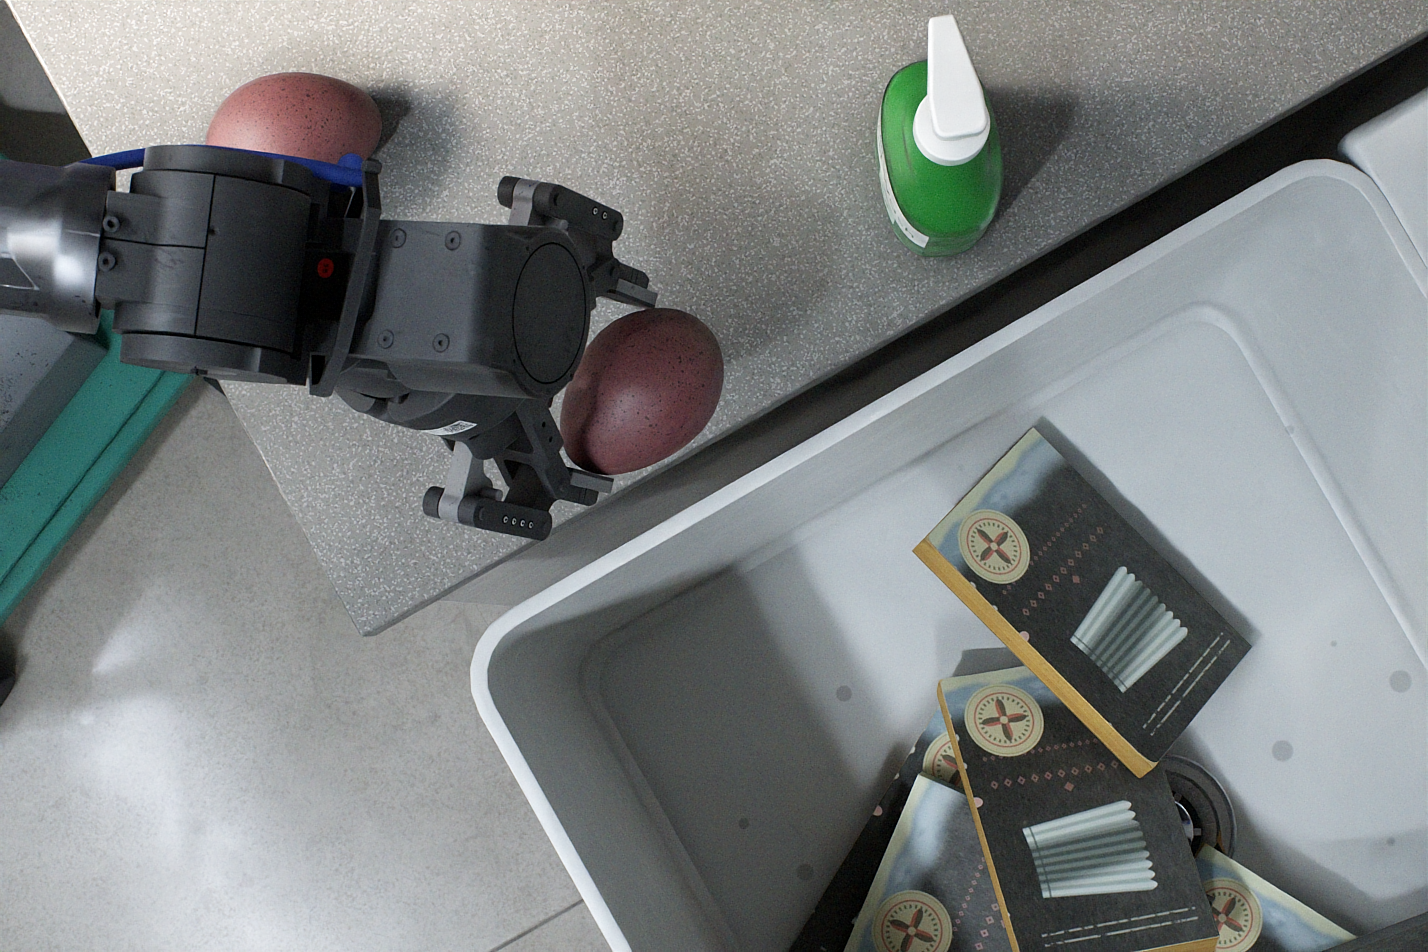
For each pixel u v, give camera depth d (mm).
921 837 1577
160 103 1291
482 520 1093
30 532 1961
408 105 1291
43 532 1978
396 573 1279
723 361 1284
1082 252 1637
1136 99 1291
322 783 2170
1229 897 1576
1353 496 1608
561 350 975
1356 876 1619
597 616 1488
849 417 1323
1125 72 1292
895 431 1421
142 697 2174
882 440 1428
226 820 2169
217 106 1291
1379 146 1330
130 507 2182
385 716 2173
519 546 1280
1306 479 1632
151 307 905
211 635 2177
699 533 1374
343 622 2177
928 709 1625
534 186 1095
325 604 2178
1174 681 1576
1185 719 1567
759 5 1293
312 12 1293
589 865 1327
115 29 1293
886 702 1625
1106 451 1633
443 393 1028
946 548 1553
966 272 1287
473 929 2164
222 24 1293
